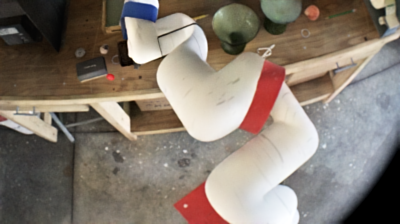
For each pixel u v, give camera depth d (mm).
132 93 845
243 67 345
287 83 1264
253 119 321
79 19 1077
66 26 1068
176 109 381
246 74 336
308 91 1244
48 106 996
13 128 1584
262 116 315
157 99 1303
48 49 1023
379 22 699
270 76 324
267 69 331
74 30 1050
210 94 339
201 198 1211
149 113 1434
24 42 1056
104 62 910
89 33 1025
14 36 1024
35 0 893
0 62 1036
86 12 1090
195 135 336
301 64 747
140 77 873
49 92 910
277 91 313
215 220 618
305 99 1224
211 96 336
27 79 961
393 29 642
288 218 258
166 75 430
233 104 323
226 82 341
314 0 865
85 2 1123
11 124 1499
